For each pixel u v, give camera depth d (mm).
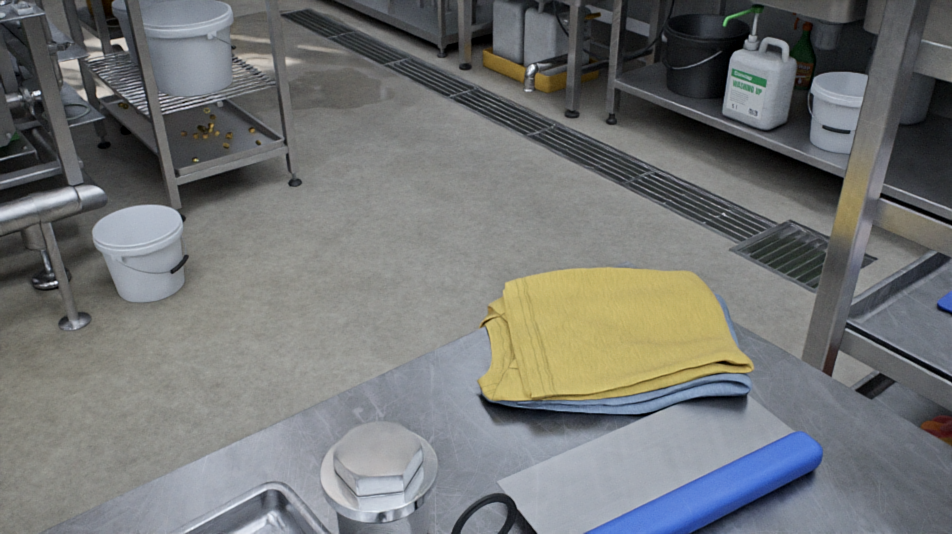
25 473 1827
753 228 2679
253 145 2850
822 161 2664
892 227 765
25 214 2055
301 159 3106
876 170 740
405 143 3217
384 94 3631
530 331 767
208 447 1889
